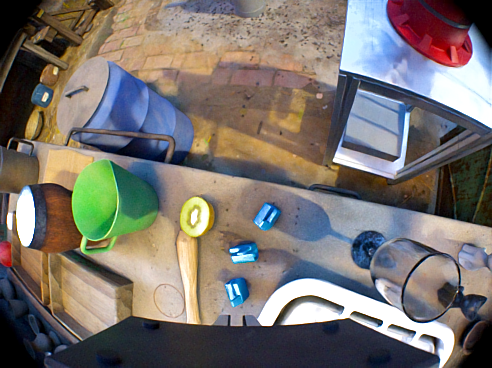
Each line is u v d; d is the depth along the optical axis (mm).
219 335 70
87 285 445
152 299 409
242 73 1349
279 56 1305
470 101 290
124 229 340
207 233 395
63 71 1910
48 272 471
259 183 383
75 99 735
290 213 366
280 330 76
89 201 366
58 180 512
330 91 1211
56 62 1715
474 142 356
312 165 1199
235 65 1363
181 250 369
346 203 347
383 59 341
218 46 1412
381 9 346
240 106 1324
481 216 565
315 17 1275
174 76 1469
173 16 1561
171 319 396
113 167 316
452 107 302
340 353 50
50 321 472
